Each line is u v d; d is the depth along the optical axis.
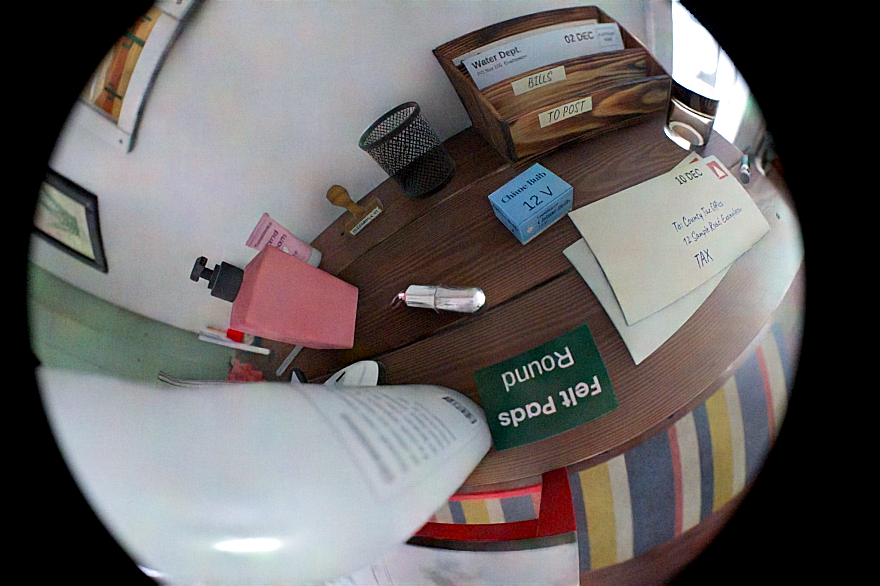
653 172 0.107
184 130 0.131
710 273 0.062
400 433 0.068
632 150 0.123
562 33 0.088
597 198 0.140
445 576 0.067
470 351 0.165
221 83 0.113
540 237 0.163
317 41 0.122
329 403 0.066
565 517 0.075
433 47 0.157
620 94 0.095
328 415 0.058
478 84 0.158
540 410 0.106
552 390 0.107
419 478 0.052
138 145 0.092
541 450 0.109
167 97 0.077
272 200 0.296
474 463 0.085
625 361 0.098
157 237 0.230
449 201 0.232
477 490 0.690
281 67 0.134
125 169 0.098
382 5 0.098
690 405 0.318
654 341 0.087
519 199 0.152
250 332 0.176
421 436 0.073
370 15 0.108
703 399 0.279
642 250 0.105
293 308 0.178
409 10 0.108
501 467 0.118
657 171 0.104
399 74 0.186
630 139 0.125
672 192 0.090
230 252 0.350
